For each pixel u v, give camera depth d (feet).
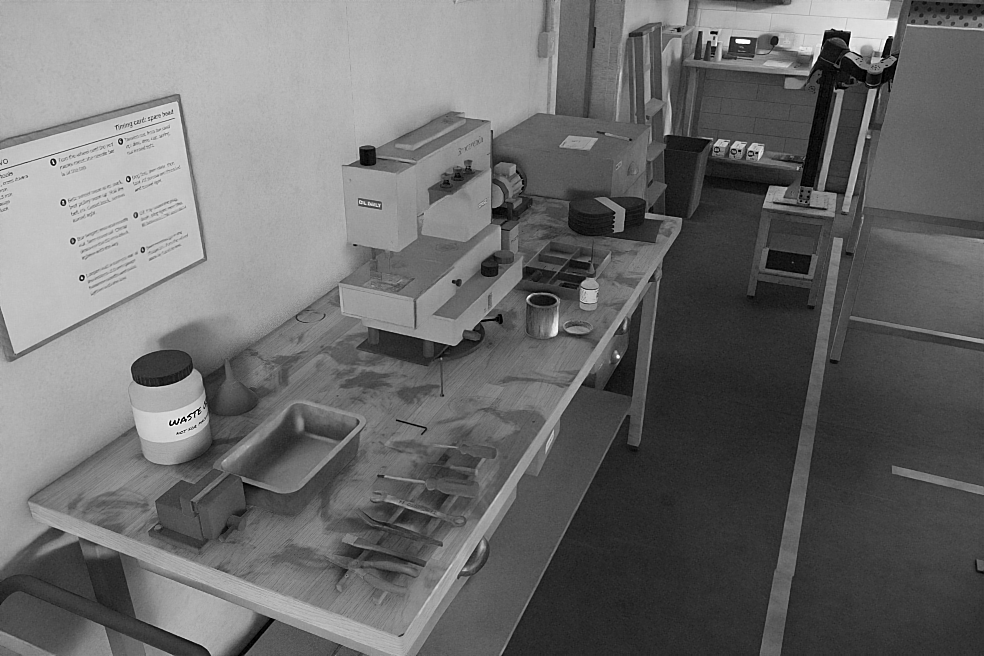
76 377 4.532
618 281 6.980
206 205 5.207
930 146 9.760
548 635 7.169
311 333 6.076
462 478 4.530
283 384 5.441
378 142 6.987
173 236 4.948
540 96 10.404
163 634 3.735
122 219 4.565
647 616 7.375
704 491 8.941
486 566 6.986
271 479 4.539
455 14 7.824
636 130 9.687
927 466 9.399
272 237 5.897
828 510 8.694
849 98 17.258
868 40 16.667
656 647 7.072
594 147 9.004
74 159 4.203
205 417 4.710
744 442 9.759
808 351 11.752
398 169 4.809
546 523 7.476
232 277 5.578
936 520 8.581
